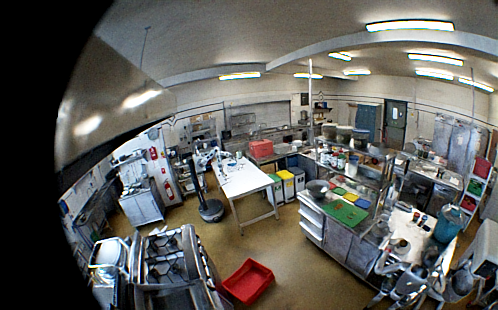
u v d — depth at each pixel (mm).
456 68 1830
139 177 2181
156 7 315
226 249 2129
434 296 914
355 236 1508
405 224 1400
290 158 3719
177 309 470
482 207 1824
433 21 744
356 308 1225
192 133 4127
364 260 1460
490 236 461
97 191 1307
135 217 1792
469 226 1808
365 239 1323
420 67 2952
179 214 2741
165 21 602
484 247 440
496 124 1625
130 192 1712
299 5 1106
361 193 2033
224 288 1353
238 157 3483
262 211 3109
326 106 7565
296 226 2725
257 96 5401
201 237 2273
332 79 7497
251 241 2357
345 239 1611
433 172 2508
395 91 5496
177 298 569
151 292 467
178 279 784
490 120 2136
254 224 2748
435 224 1276
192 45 1537
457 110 3530
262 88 5634
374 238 1309
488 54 439
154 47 958
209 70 3281
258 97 5437
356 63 4133
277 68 4078
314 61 4202
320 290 1553
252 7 1027
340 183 2299
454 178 2177
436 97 4121
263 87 5644
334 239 1776
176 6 483
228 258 1966
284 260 2038
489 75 1040
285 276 1773
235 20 1241
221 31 1438
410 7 718
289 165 3757
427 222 1342
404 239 1201
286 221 2849
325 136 1916
